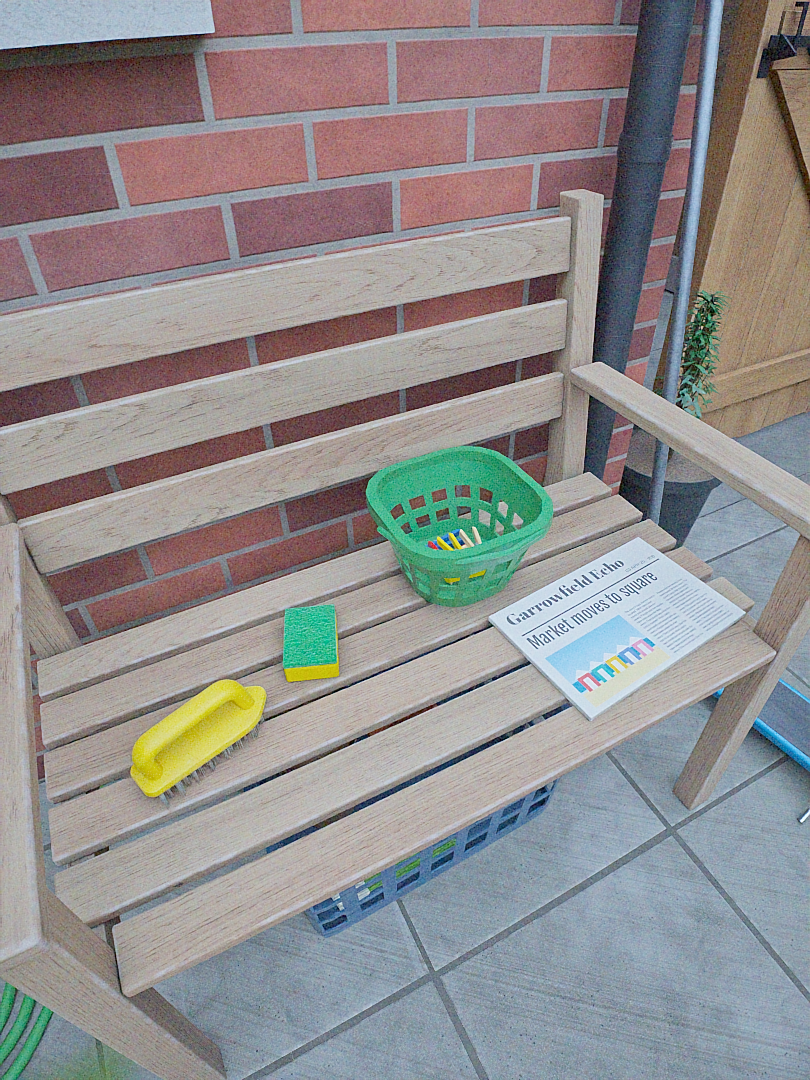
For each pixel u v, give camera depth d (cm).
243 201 74.6
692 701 74.7
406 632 83.4
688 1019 84.4
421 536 96.6
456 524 98.0
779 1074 79.1
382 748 70.5
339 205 80.0
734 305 154.0
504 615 84.2
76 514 77.1
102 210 68.5
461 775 67.8
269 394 81.0
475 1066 81.4
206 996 88.0
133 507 80.0
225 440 91.9
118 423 74.3
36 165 63.5
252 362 86.9
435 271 83.1
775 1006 85.0
